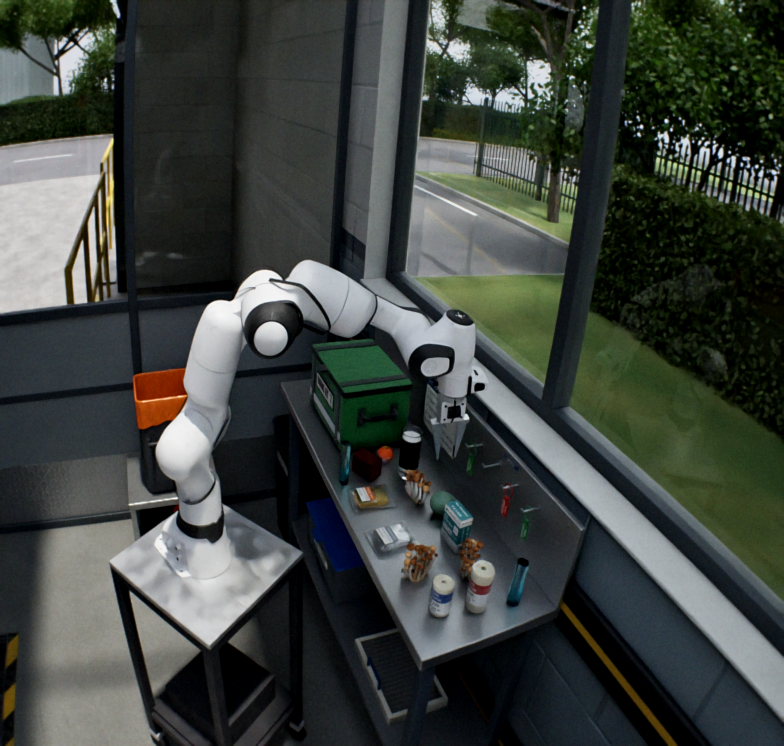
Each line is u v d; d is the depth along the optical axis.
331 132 2.627
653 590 1.054
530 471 1.381
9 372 2.187
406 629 1.219
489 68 25.120
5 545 2.352
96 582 2.298
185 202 5.315
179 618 1.264
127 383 2.446
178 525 1.368
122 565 1.374
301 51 3.002
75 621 2.091
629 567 1.120
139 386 2.365
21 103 17.721
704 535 1.075
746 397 4.778
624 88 6.090
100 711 1.770
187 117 5.008
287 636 2.232
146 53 4.608
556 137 7.364
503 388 1.660
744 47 5.926
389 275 2.387
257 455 2.867
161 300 2.368
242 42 4.669
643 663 1.064
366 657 1.733
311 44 2.827
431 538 1.486
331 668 2.122
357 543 1.463
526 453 1.449
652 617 1.055
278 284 1.180
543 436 1.451
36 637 1.969
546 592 1.329
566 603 1.286
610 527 1.152
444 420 1.462
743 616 0.922
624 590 1.134
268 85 3.783
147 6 4.433
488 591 1.249
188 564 1.365
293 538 2.349
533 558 1.374
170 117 4.941
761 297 4.522
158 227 5.294
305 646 2.200
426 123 24.933
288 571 1.467
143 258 5.343
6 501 2.376
